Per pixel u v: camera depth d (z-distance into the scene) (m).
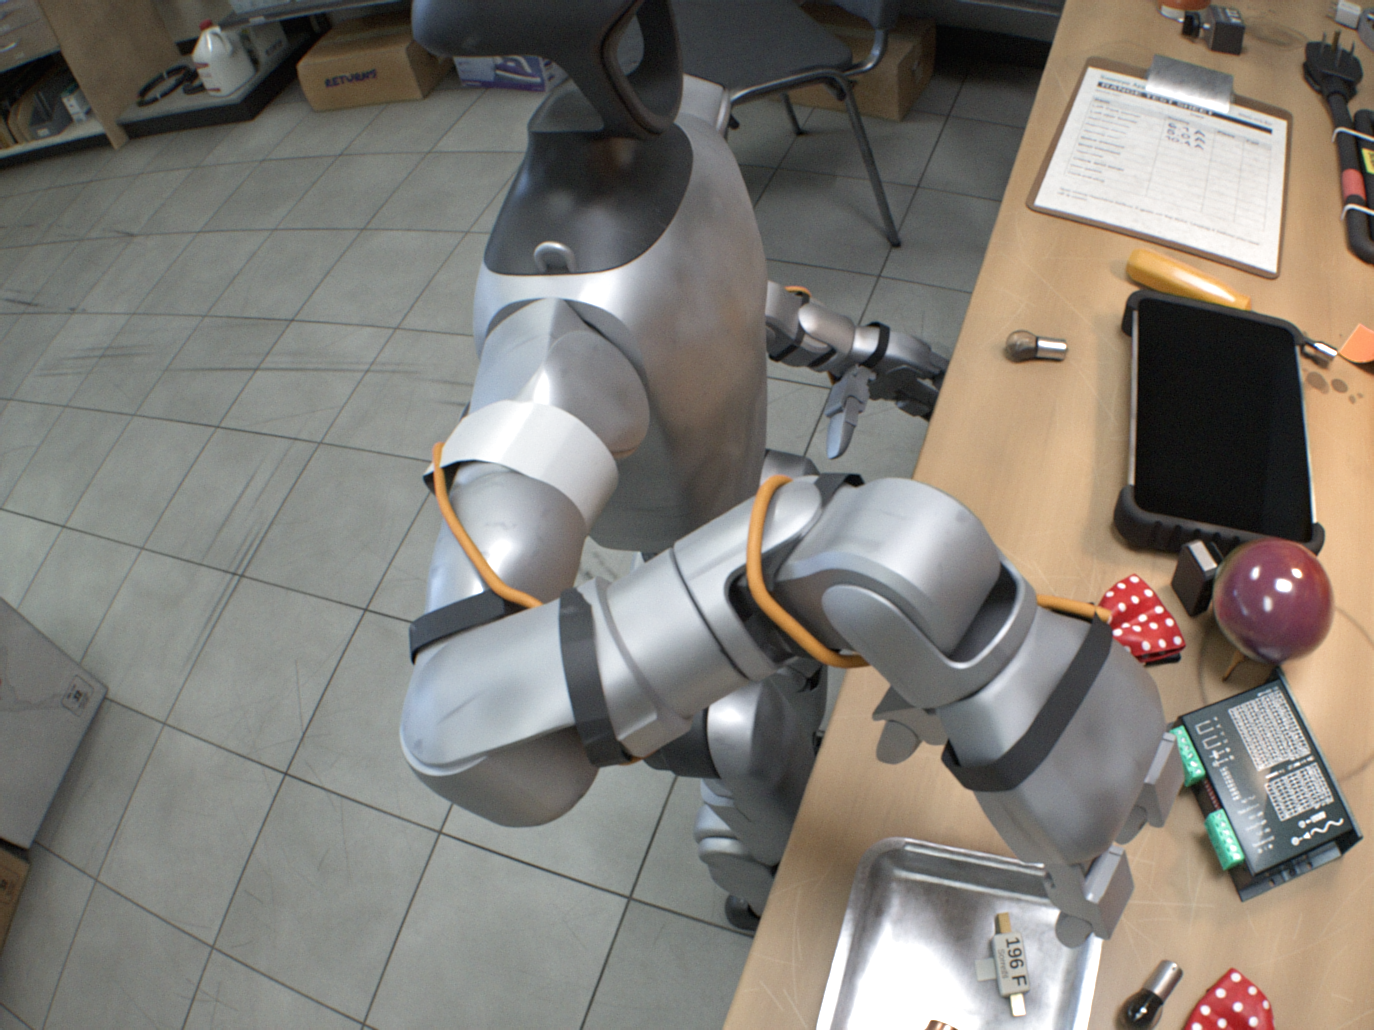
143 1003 1.498
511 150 2.389
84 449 2.099
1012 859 0.570
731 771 0.879
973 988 0.559
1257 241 0.796
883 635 0.347
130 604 1.865
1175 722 0.595
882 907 0.583
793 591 0.367
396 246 2.256
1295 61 0.950
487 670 0.385
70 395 2.206
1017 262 0.800
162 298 2.323
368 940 1.528
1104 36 0.971
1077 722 0.372
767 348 0.912
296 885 1.576
